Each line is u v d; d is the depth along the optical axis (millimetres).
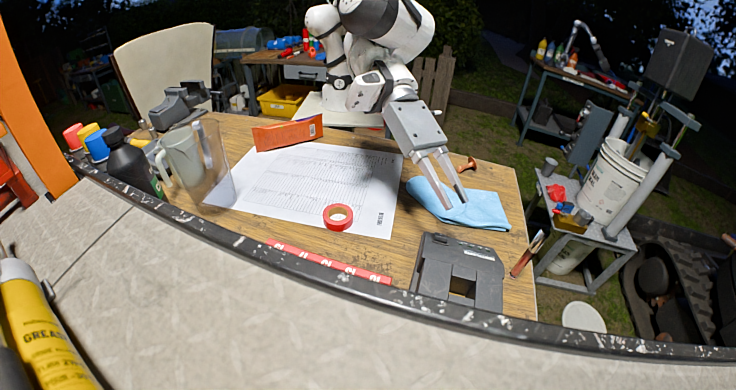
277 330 169
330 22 738
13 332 78
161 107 743
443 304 176
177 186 560
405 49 406
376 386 144
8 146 415
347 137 745
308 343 164
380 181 594
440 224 499
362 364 155
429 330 173
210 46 1208
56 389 70
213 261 209
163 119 742
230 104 2682
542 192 1198
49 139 228
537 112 2256
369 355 159
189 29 1025
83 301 157
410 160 665
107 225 228
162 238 223
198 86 830
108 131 326
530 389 135
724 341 407
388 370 152
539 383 137
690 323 646
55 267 175
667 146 623
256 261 203
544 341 151
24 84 172
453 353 160
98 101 3072
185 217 230
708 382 95
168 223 234
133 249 208
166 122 758
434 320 170
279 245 422
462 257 370
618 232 897
